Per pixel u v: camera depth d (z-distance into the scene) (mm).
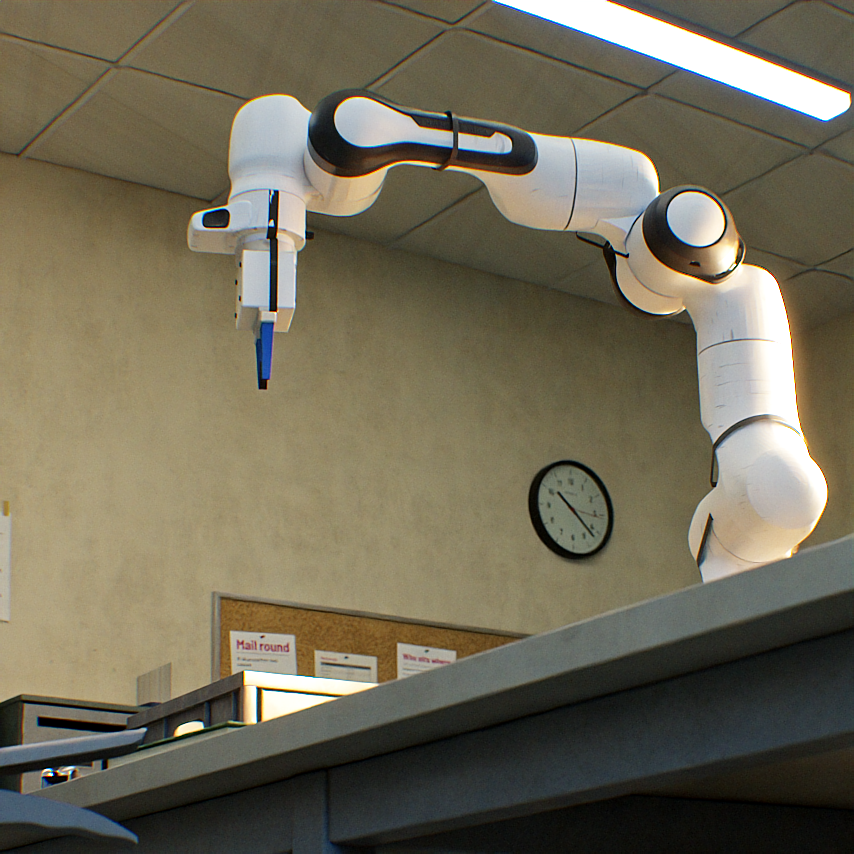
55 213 5602
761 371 2269
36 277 5520
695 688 1236
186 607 5571
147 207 5791
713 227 2248
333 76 5190
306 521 5875
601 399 6680
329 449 5982
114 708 4912
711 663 1220
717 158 5718
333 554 5905
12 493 5330
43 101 5251
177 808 1766
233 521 5726
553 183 2282
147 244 5763
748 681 1198
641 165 2320
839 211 6081
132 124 5407
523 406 6471
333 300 6116
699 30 4964
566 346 6642
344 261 6175
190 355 5766
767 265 6489
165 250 5795
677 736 1243
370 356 6151
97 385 5561
